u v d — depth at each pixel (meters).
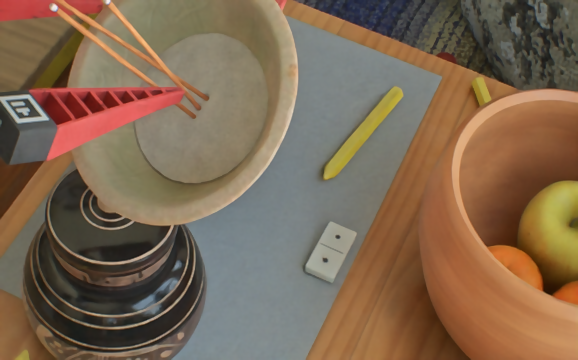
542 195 0.818
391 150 0.943
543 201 0.813
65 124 0.519
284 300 0.836
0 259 0.834
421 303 0.846
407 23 1.416
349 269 0.860
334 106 0.970
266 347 0.808
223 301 0.830
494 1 1.275
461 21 1.434
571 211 0.817
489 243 0.862
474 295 0.723
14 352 0.785
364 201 0.904
